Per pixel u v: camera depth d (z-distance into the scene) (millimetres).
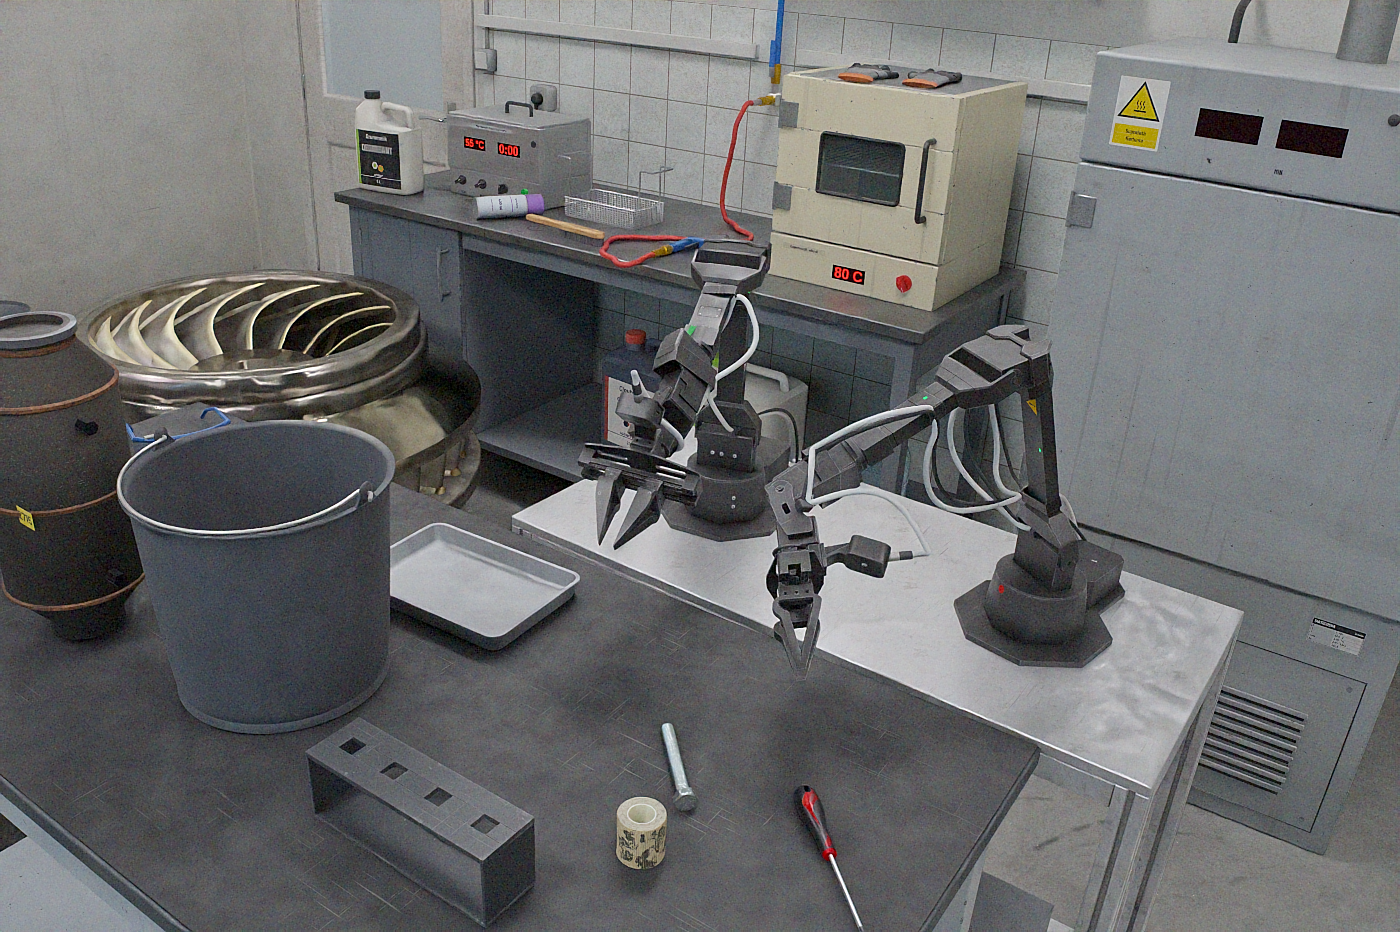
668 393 1417
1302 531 2171
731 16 3412
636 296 3975
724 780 1246
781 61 3371
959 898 1376
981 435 3298
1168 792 1779
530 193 3447
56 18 4067
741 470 1810
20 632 1419
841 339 2762
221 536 1138
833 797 1230
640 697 1372
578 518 1814
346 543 1218
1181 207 2102
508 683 1383
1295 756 2356
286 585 1188
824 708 1370
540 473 3878
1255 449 2172
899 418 1318
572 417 3818
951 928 1399
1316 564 2176
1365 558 2121
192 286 3251
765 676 1422
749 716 1349
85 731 1258
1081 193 2197
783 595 1247
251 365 3134
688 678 1411
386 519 1294
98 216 4421
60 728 1260
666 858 1137
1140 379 2253
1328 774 2328
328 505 1432
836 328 2760
